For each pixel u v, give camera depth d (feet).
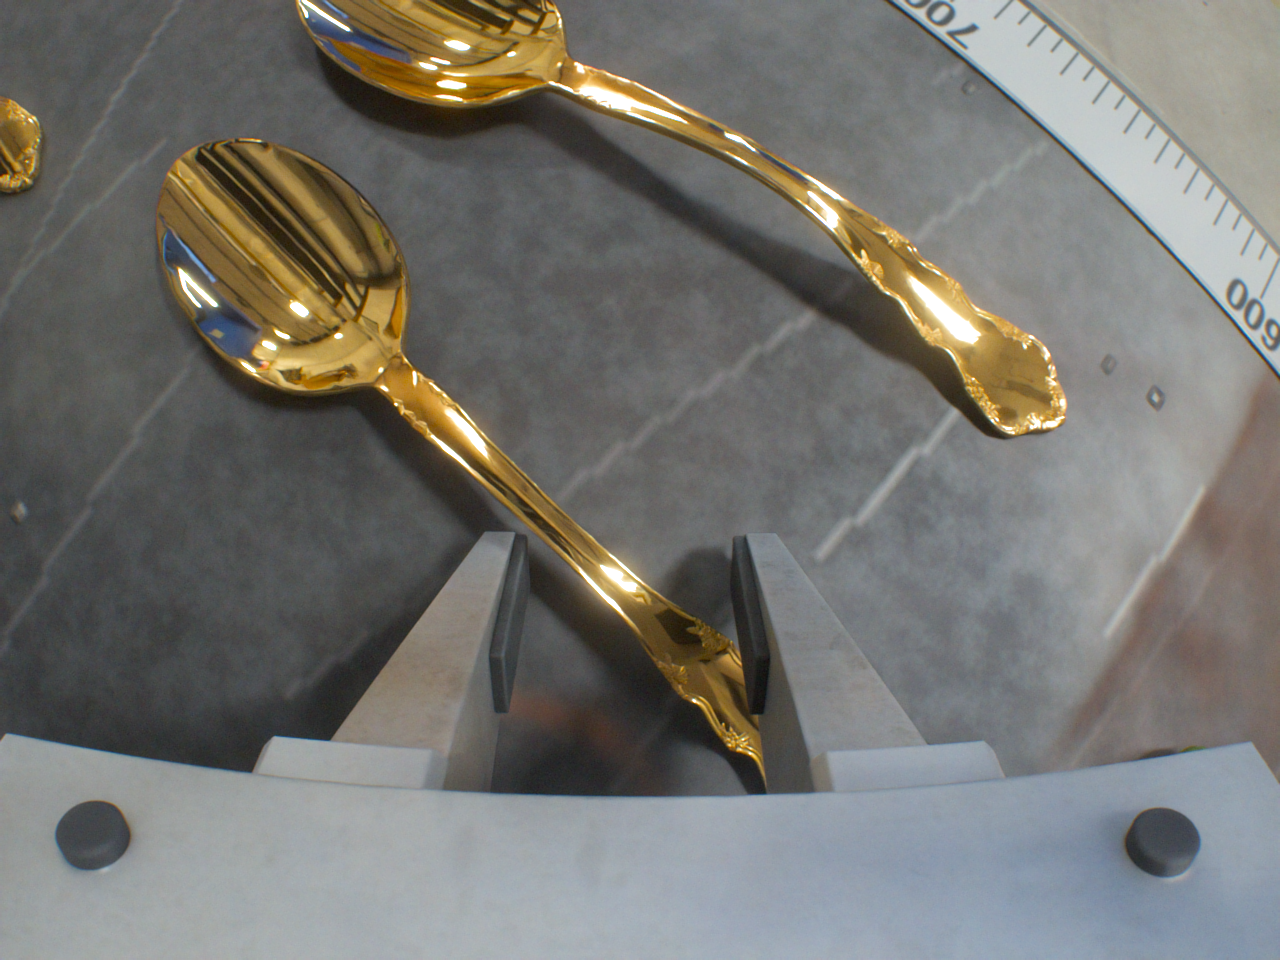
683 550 0.519
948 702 0.509
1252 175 3.829
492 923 0.171
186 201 0.521
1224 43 3.980
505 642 0.394
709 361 0.537
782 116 0.567
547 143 0.557
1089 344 0.550
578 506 0.521
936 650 0.514
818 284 0.548
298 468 0.518
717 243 0.550
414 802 0.203
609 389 0.532
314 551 0.511
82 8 0.571
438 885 0.180
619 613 0.450
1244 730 0.510
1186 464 0.539
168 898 0.168
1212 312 0.559
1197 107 3.878
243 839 0.187
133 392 0.522
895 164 0.565
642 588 0.453
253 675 0.497
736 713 0.470
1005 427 0.527
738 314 0.543
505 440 0.525
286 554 0.510
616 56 0.570
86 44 0.565
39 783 0.193
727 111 0.566
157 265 0.536
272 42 0.566
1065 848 0.182
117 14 0.570
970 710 0.509
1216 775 0.196
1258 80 3.953
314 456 0.520
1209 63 3.942
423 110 0.559
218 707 0.493
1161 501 0.534
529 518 0.453
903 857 0.186
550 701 0.502
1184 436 0.543
